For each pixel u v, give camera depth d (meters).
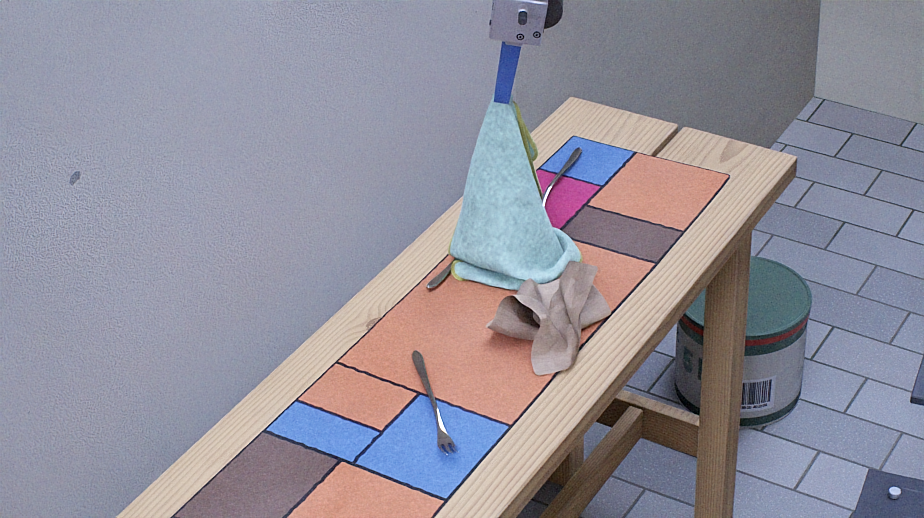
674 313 2.017
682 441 2.477
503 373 1.914
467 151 2.325
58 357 1.698
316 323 2.110
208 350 1.924
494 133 1.993
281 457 1.814
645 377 2.854
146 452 1.873
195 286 1.870
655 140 2.311
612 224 2.146
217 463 1.814
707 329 2.327
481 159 2.009
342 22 1.977
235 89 1.835
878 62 3.462
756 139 3.339
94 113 1.646
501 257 2.021
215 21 1.771
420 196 2.248
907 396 2.783
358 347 1.964
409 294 2.043
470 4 2.223
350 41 2.003
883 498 2.572
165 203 1.783
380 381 1.912
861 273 3.067
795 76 3.444
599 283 2.046
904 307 2.980
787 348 2.669
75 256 1.680
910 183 3.301
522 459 1.802
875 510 2.552
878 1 3.389
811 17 3.435
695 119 3.027
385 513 1.738
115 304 1.756
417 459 1.804
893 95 3.482
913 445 2.685
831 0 3.446
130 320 1.785
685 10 2.854
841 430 2.723
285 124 1.935
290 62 1.910
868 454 2.673
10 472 1.679
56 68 1.581
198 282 1.873
